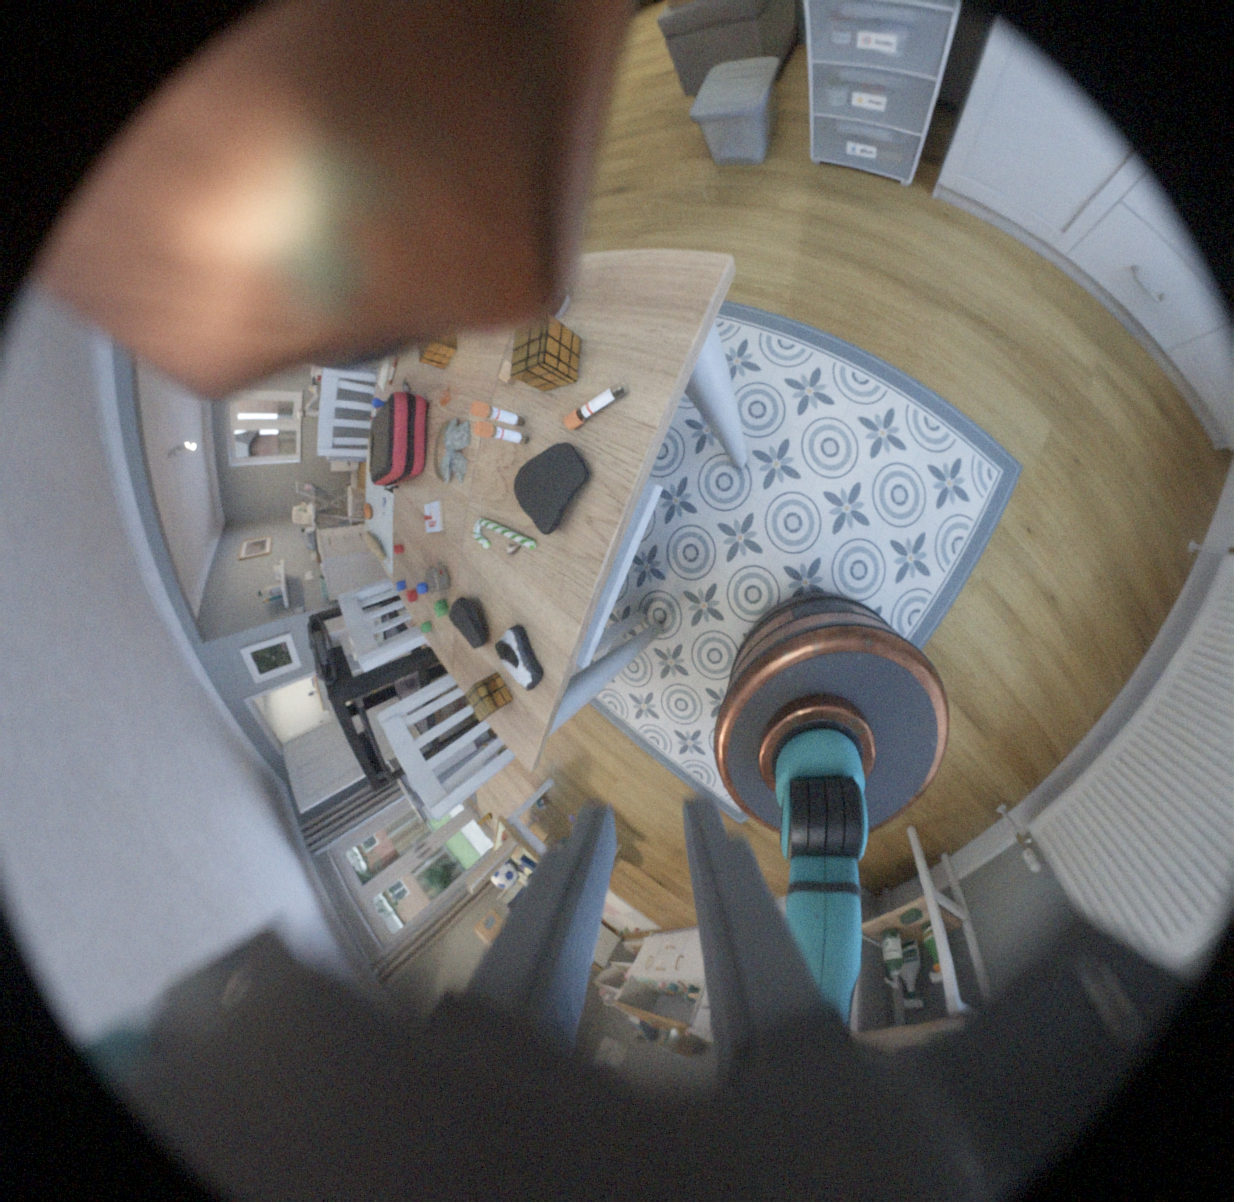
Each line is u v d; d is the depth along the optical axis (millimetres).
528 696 445
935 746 342
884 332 428
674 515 979
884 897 715
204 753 717
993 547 412
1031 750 355
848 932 164
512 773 2212
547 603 367
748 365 694
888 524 608
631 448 256
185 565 855
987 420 327
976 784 504
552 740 1719
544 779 1931
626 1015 1426
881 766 415
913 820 671
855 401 559
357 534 2316
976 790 503
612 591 398
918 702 358
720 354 283
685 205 533
